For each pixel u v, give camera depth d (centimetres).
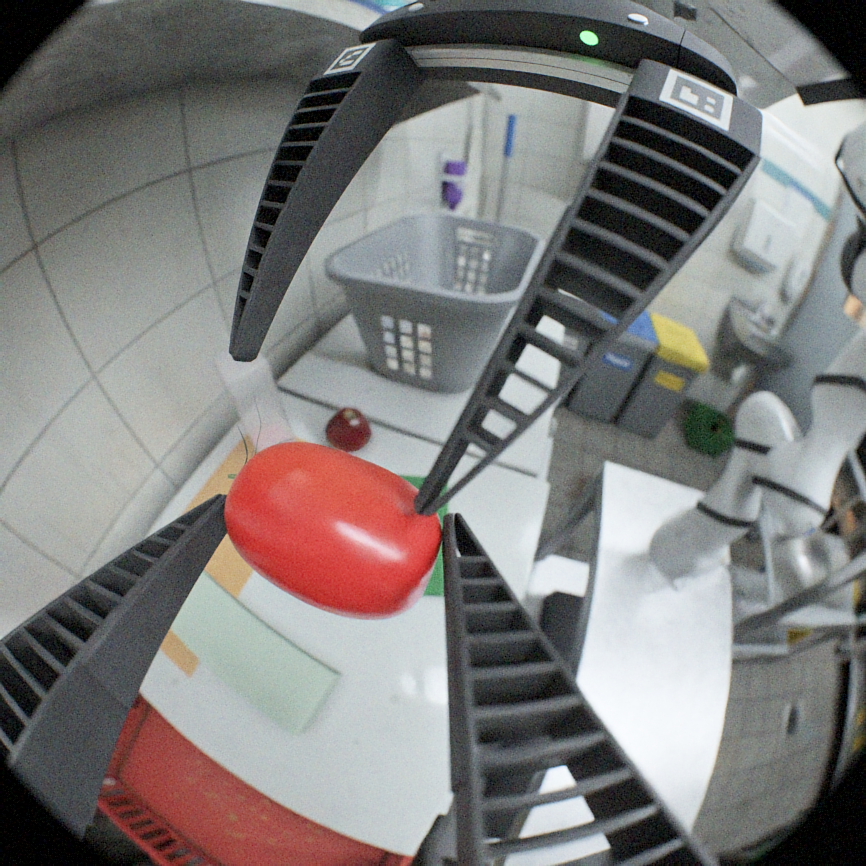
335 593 7.8
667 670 40.0
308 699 26.2
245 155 37.2
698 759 24.8
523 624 6.2
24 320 16.0
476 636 5.8
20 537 17.9
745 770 39.3
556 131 118.6
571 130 115.1
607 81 5.4
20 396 17.7
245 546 8.2
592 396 173.1
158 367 39.5
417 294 44.8
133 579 5.5
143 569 6.5
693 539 46.7
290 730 23.3
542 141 125.5
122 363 32.8
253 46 16.0
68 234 17.7
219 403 55.0
